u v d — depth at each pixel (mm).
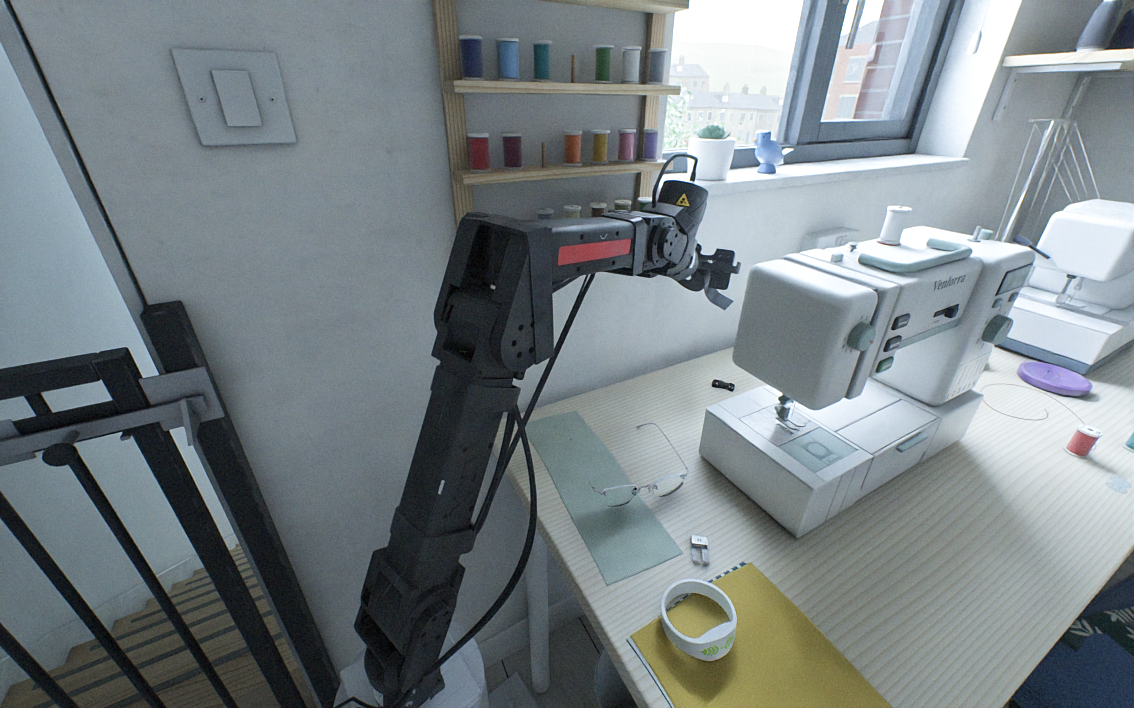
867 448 562
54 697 591
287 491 662
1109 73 1263
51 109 406
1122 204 936
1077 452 674
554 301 753
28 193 2042
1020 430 731
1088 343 851
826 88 1029
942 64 1175
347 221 558
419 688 412
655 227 516
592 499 599
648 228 511
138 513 2307
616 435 715
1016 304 941
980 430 730
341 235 561
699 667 422
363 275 592
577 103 636
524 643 1109
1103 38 981
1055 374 862
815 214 990
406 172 567
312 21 468
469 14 531
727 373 879
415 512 385
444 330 380
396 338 648
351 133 523
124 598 2000
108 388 481
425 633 384
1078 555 529
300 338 586
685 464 658
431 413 387
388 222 581
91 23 399
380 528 770
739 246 914
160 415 504
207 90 444
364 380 650
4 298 1743
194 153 465
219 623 1345
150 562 2309
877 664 426
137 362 2679
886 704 396
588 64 622
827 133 1090
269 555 652
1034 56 1046
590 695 1026
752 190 844
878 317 467
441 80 537
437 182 590
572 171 609
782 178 870
